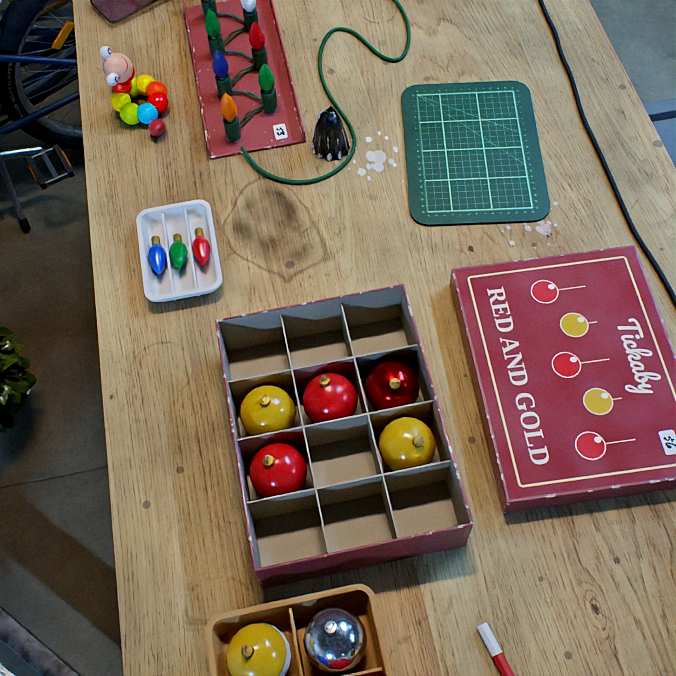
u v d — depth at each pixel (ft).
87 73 4.009
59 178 6.581
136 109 3.775
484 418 3.010
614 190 3.538
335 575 2.827
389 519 2.837
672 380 3.003
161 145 3.774
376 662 2.673
